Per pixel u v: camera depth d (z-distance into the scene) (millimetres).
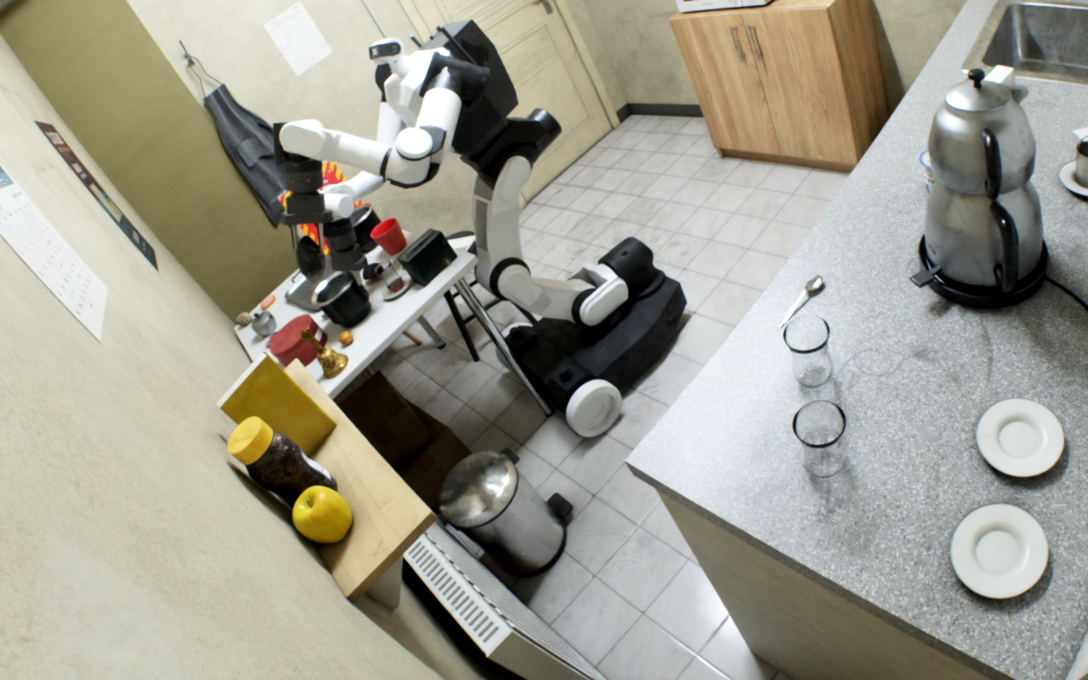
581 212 3171
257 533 607
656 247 2660
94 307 682
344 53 2601
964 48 1133
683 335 2201
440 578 955
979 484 538
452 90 1314
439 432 2041
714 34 2365
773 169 2695
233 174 2455
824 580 570
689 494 713
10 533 224
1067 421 522
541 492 1972
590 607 1591
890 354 712
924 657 514
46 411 361
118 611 265
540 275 2909
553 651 974
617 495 1832
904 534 548
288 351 1698
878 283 802
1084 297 604
